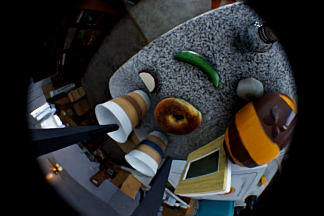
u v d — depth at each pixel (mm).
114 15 801
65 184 1801
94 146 2179
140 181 1336
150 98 249
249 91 114
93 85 1929
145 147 233
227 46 125
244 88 119
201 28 127
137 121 204
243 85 119
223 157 155
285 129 58
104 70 1550
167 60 185
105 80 1660
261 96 108
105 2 660
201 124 223
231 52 127
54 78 1271
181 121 223
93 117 2772
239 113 129
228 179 119
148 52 191
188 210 1638
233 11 85
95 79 1792
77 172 3521
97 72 1664
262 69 110
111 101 177
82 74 1872
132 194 1200
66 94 1893
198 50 151
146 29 938
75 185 2584
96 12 680
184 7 656
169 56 179
